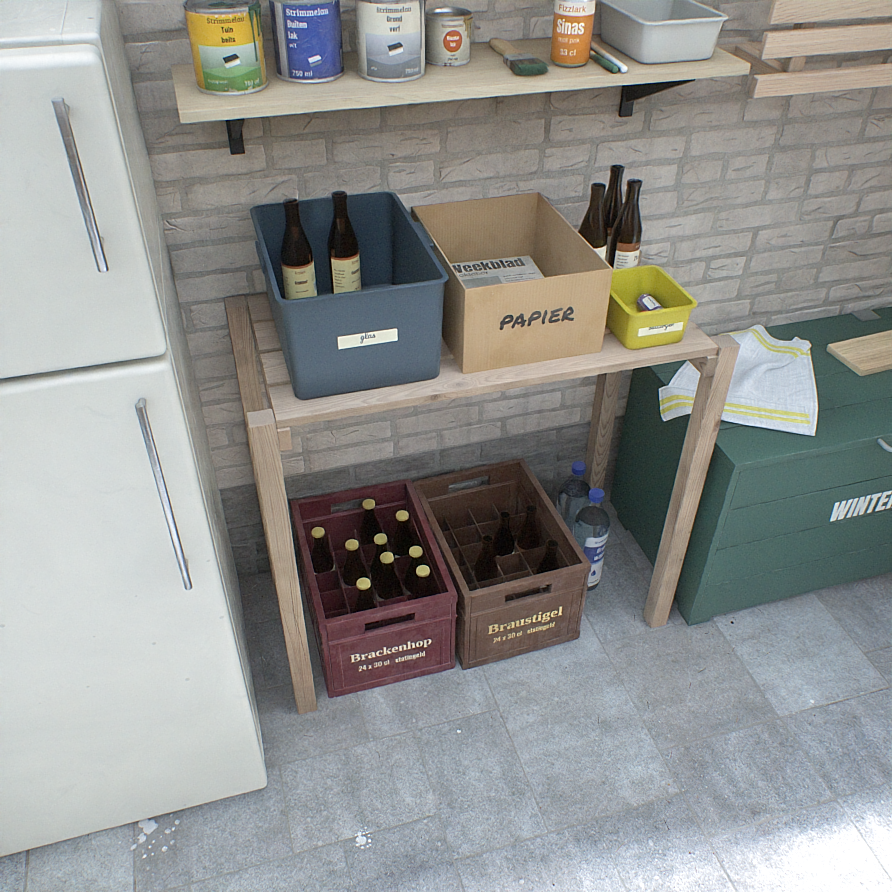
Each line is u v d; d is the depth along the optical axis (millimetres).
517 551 2141
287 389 1484
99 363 1060
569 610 1999
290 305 1330
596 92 1696
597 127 1744
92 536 1218
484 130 1677
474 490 2214
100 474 1158
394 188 1699
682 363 2025
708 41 1455
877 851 1686
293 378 1429
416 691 1968
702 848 1689
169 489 1206
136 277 1004
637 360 1563
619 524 2399
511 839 1700
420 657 1951
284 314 1343
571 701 1950
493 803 1758
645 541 2221
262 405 1867
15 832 1587
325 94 1320
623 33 1486
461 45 1430
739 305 2152
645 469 2149
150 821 1724
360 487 2121
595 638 2089
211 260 1681
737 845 1694
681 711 1931
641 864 1663
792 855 1679
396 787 1784
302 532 1997
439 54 1433
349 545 1986
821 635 2100
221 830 1711
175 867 1654
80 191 885
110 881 1633
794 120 1868
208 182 1589
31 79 849
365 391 1480
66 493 1161
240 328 1737
